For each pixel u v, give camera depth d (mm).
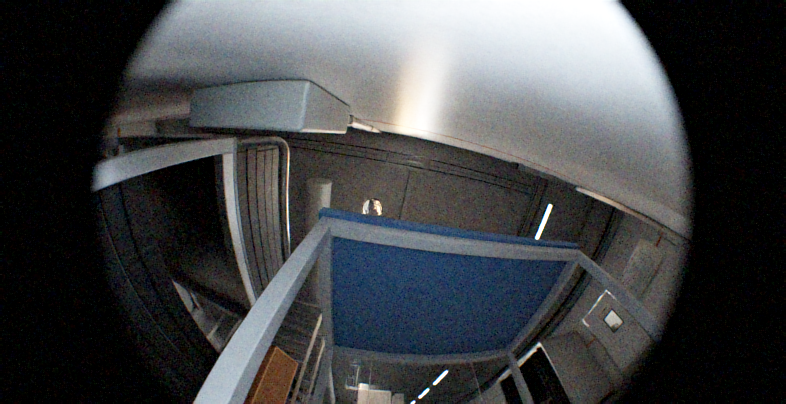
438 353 638
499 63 97
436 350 629
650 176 119
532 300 547
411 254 467
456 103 245
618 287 267
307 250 301
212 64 123
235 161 314
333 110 359
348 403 7380
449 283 501
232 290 431
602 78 52
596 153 192
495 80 127
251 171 425
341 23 84
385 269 483
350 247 461
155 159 129
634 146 92
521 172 3131
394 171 3156
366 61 149
